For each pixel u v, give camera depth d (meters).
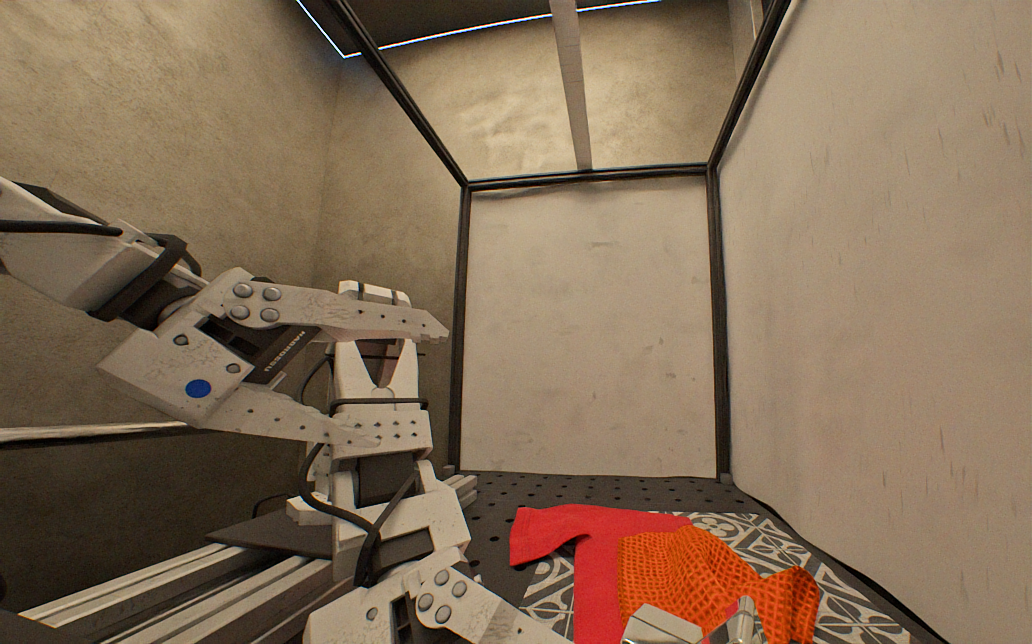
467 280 0.660
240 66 0.571
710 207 0.589
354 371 0.183
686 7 0.697
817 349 0.312
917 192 0.198
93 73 0.374
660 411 0.592
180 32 0.468
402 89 0.435
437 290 0.714
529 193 0.660
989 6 0.144
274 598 0.169
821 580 0.244
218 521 0.556
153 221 0.462
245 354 0.113
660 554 0.280
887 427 0.231
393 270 0.734
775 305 0.392
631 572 0.249
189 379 0.100
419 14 0.729
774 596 0.196
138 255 0.094
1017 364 0.149
